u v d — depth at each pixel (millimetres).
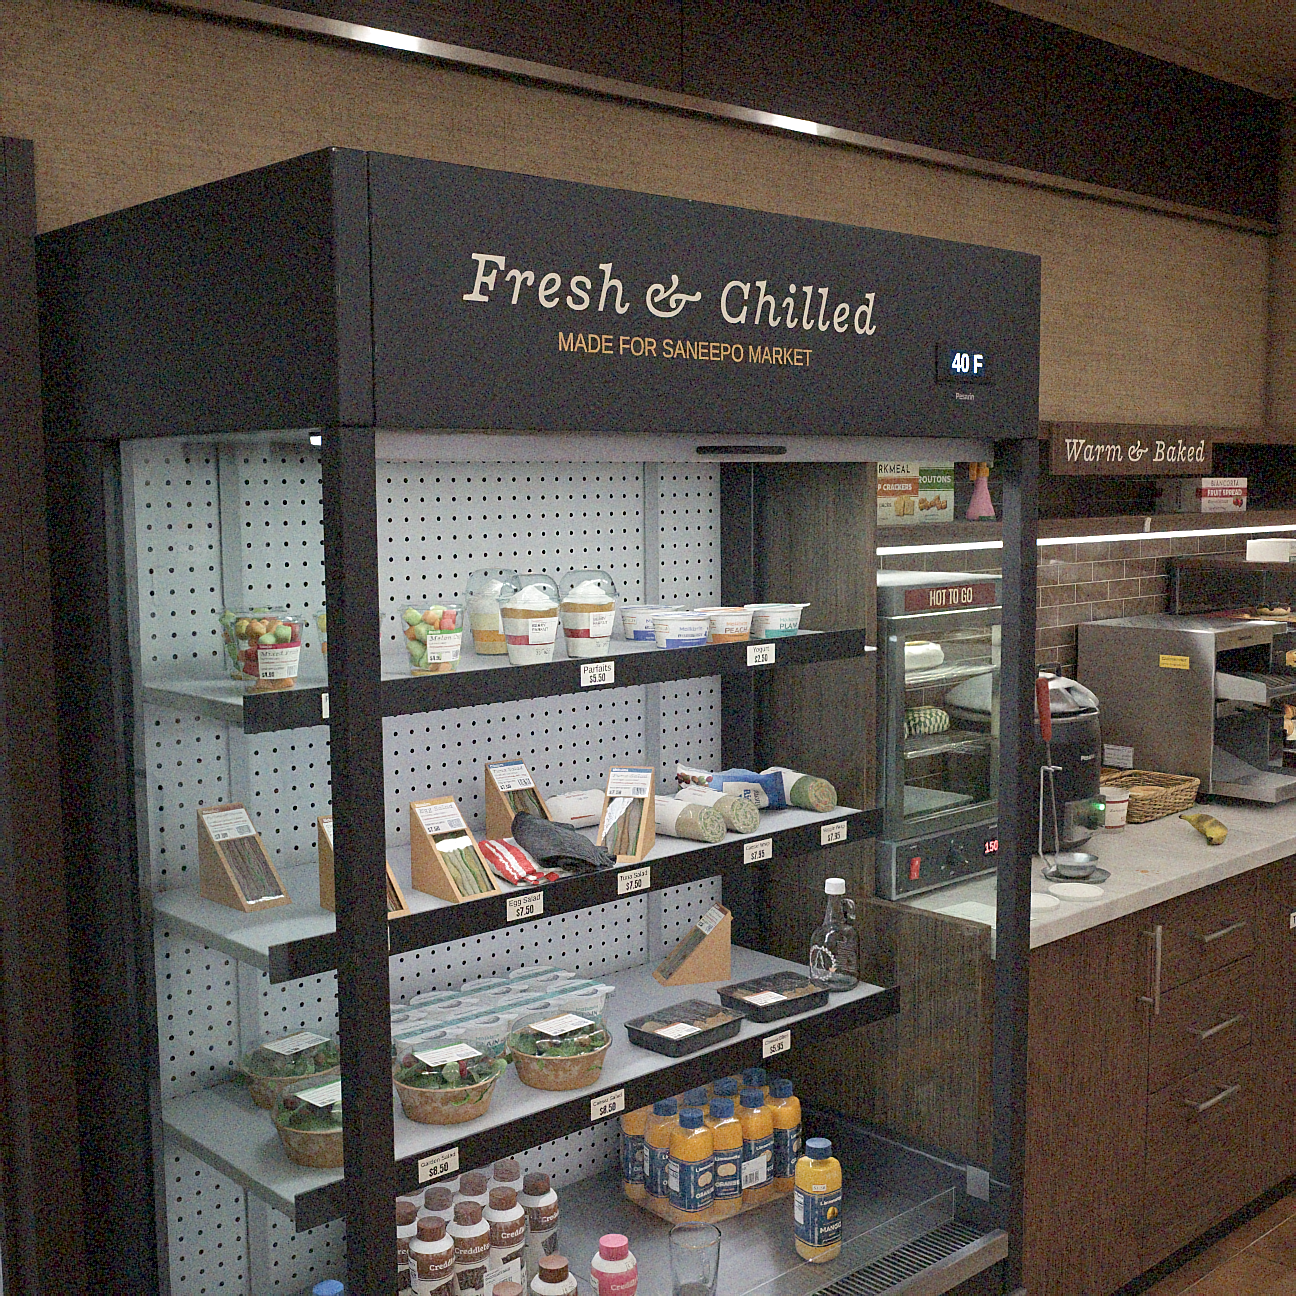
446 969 2570
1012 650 2474
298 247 1647
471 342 1721
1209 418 4328
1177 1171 3185
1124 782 3752
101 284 1996
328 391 1626
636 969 2828
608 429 1863
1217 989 3241
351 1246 1730
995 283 2352
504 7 2620
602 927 2795
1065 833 3191
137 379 1942
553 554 2658
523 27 2649
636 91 2816
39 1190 2239
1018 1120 2559
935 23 3378
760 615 2584
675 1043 2383
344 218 1604
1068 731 3178
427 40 2514
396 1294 1746
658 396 1912
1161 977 3080
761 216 2008
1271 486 4492
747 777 2652
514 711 2626
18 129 2124
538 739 2665
